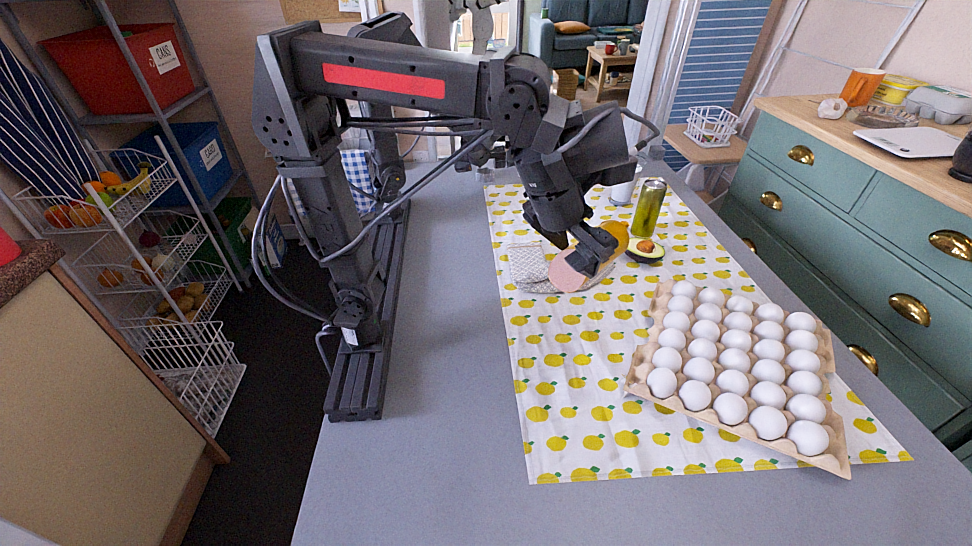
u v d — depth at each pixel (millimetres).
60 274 829
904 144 987
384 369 659
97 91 1477
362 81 391
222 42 1746
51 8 1467
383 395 641
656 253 864
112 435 921
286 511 1241
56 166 1324
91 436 870
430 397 647
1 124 1201
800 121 1187
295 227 2279
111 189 1458
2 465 702
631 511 511
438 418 618
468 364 695
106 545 888
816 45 1635
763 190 1386
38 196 1377
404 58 373
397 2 1695
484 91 380
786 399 594
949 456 552
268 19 1703
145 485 1004
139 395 1004
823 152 1153
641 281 847
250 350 1743
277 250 2147
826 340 694
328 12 1692
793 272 1284
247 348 1753
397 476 553
